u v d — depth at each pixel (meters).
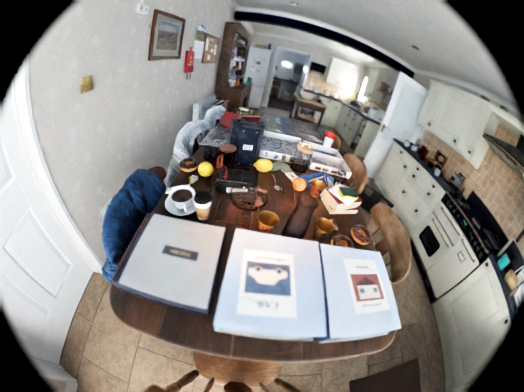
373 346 0.417
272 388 0.771
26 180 0.393
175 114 1.682
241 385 0.477
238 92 2.675
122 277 0.405
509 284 0.391
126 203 0.598
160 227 0.562
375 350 0.406
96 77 0.560
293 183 0.934
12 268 0.276
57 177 0.524
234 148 0.928
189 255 0.513
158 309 0.423
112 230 0.493
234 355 0.379
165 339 0.367
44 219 0.553
